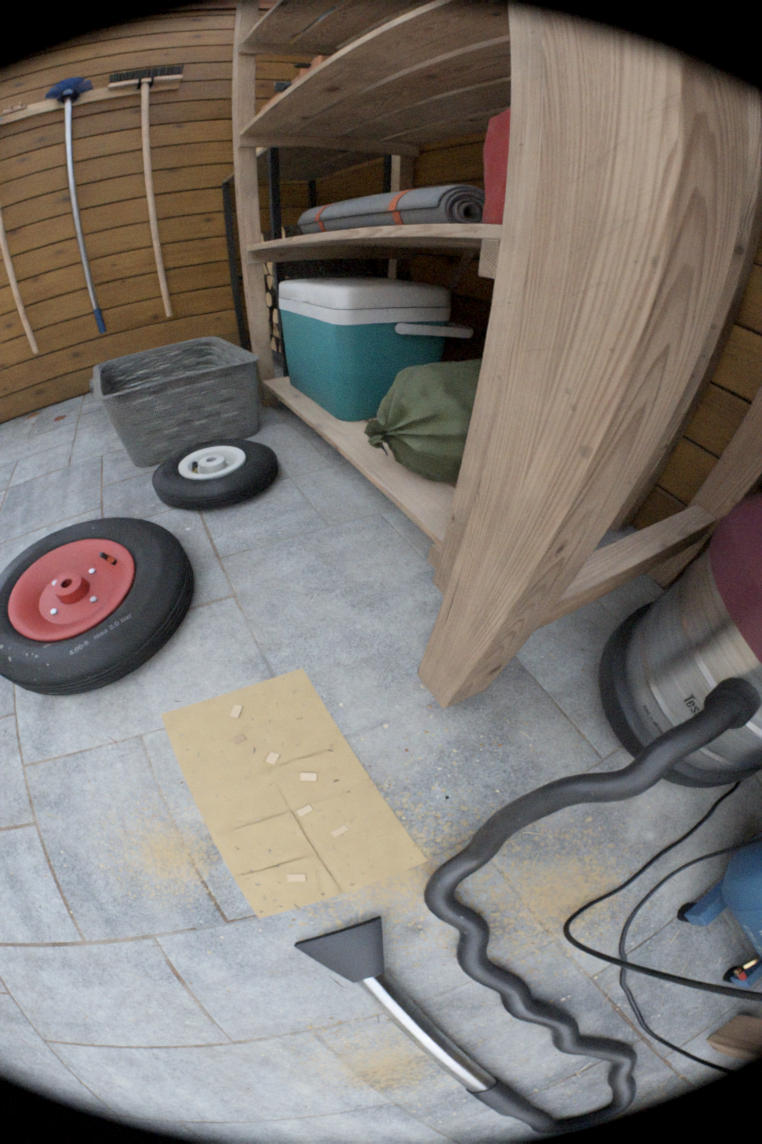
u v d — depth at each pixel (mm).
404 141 489
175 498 735
